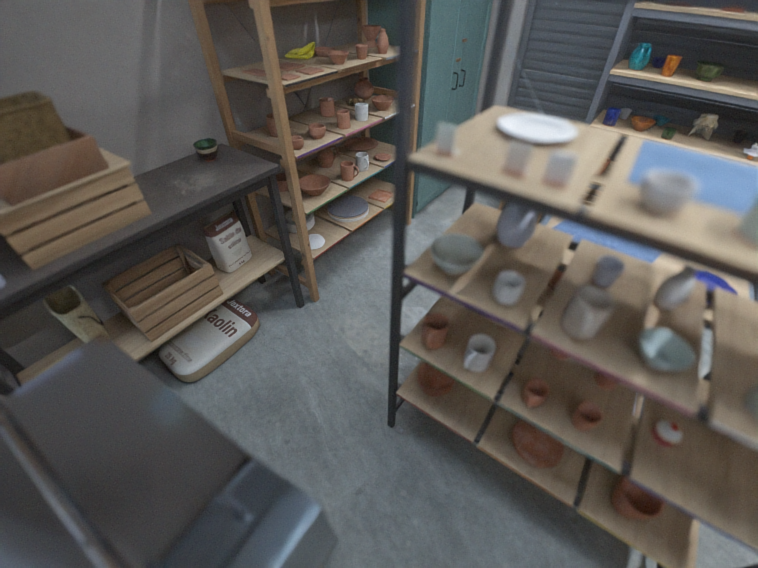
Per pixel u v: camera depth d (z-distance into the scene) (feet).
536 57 9.129
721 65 6.219
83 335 4.699
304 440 5.505
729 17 5.398
